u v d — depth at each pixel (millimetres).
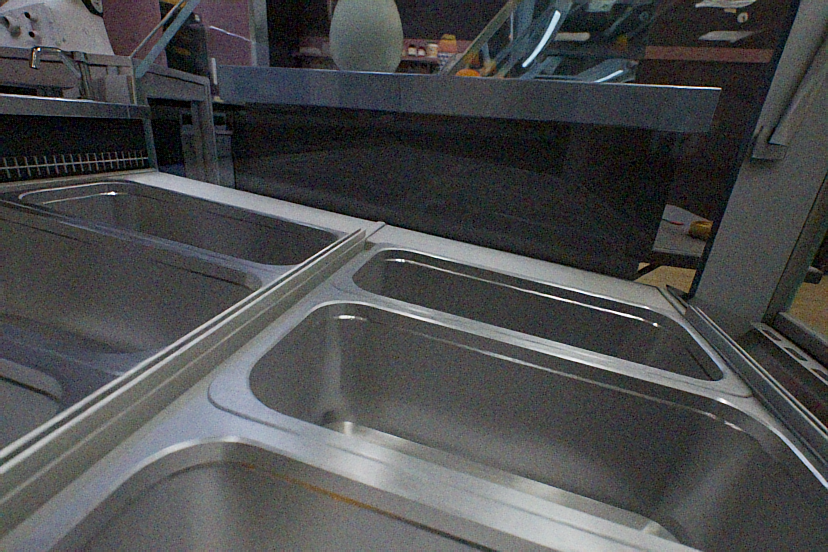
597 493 341
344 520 190
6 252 421
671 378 317
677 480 321
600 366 314
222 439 190
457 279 494
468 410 349
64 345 230
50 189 478
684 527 319
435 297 506
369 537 190
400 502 180
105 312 413
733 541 279
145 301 397
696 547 307
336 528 193
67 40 757
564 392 325
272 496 197
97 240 392
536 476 349
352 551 194
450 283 497
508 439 348
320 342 339
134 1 2015
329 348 348
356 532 191
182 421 194
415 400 358
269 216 529
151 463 173
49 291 423
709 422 304
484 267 484
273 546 206
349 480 183
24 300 434
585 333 476
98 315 416
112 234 386
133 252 386
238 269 364
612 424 323
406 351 347
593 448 332
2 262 424
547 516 181
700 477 311
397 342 347
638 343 462
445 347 338
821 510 231
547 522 180
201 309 385
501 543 174
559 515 182
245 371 236
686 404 307
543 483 347
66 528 143
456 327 332
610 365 317
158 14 2025
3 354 215
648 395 312
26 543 136
